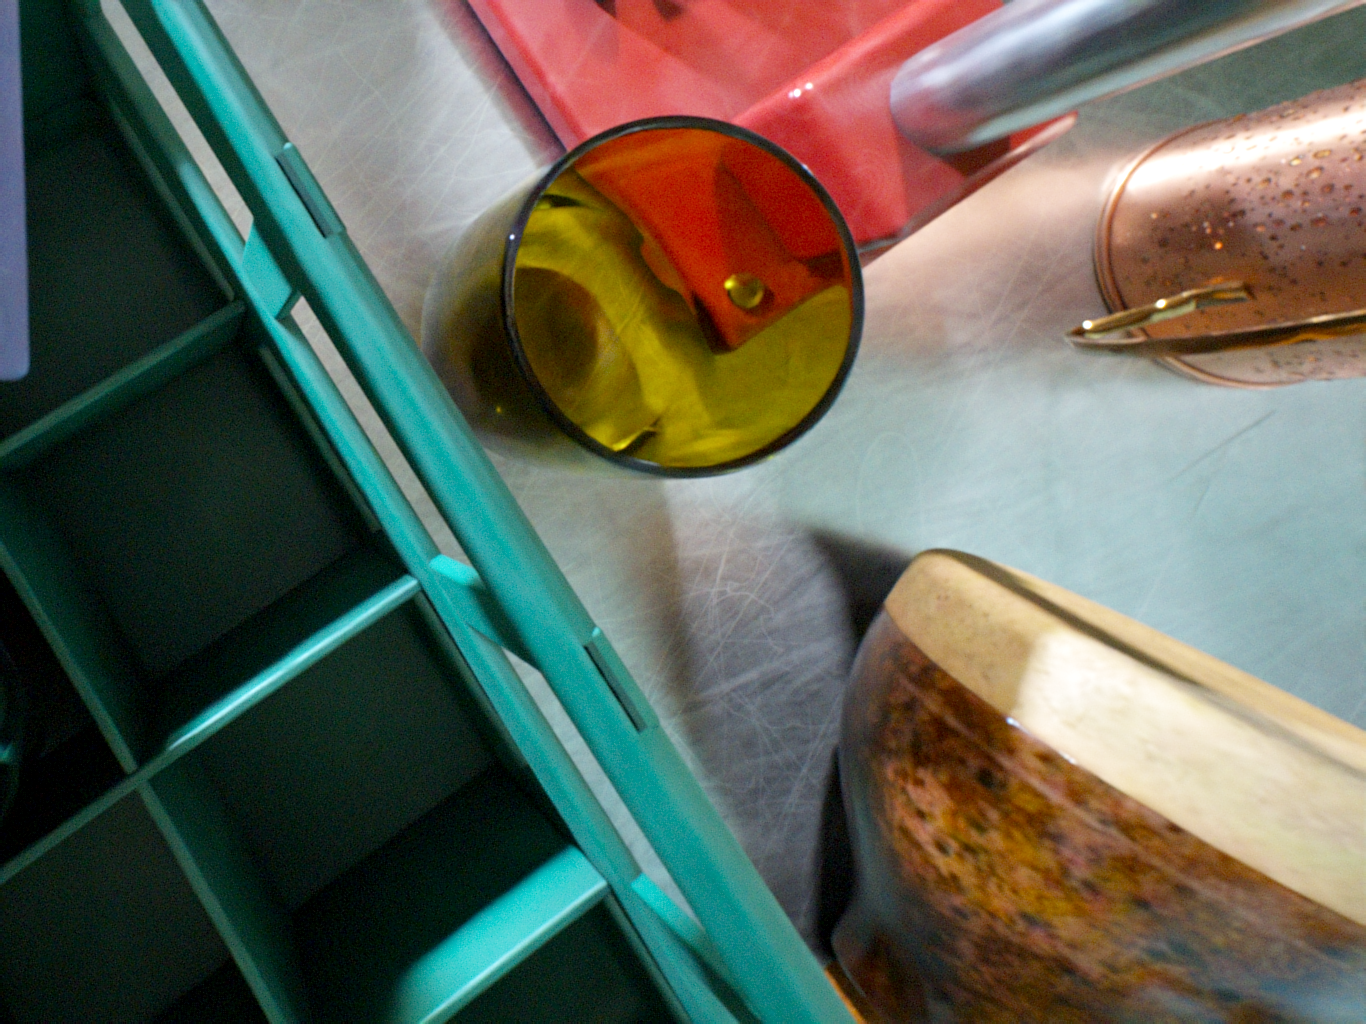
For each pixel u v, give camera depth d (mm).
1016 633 196
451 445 104
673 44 259
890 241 227
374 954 202
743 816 257
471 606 151
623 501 261
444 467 108
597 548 259
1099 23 179
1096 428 277
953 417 273
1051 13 187
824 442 269
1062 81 189
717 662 260
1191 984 180
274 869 238
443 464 108
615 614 258
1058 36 185
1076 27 182
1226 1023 181
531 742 170
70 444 242
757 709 260
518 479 259
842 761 237
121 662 214
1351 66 293
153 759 175
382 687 245
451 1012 177
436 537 255
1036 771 189
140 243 248
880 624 231
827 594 265
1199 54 173
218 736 240
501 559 109
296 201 105
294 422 236
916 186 223
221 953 235
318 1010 197
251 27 261
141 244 248
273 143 105
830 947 257
